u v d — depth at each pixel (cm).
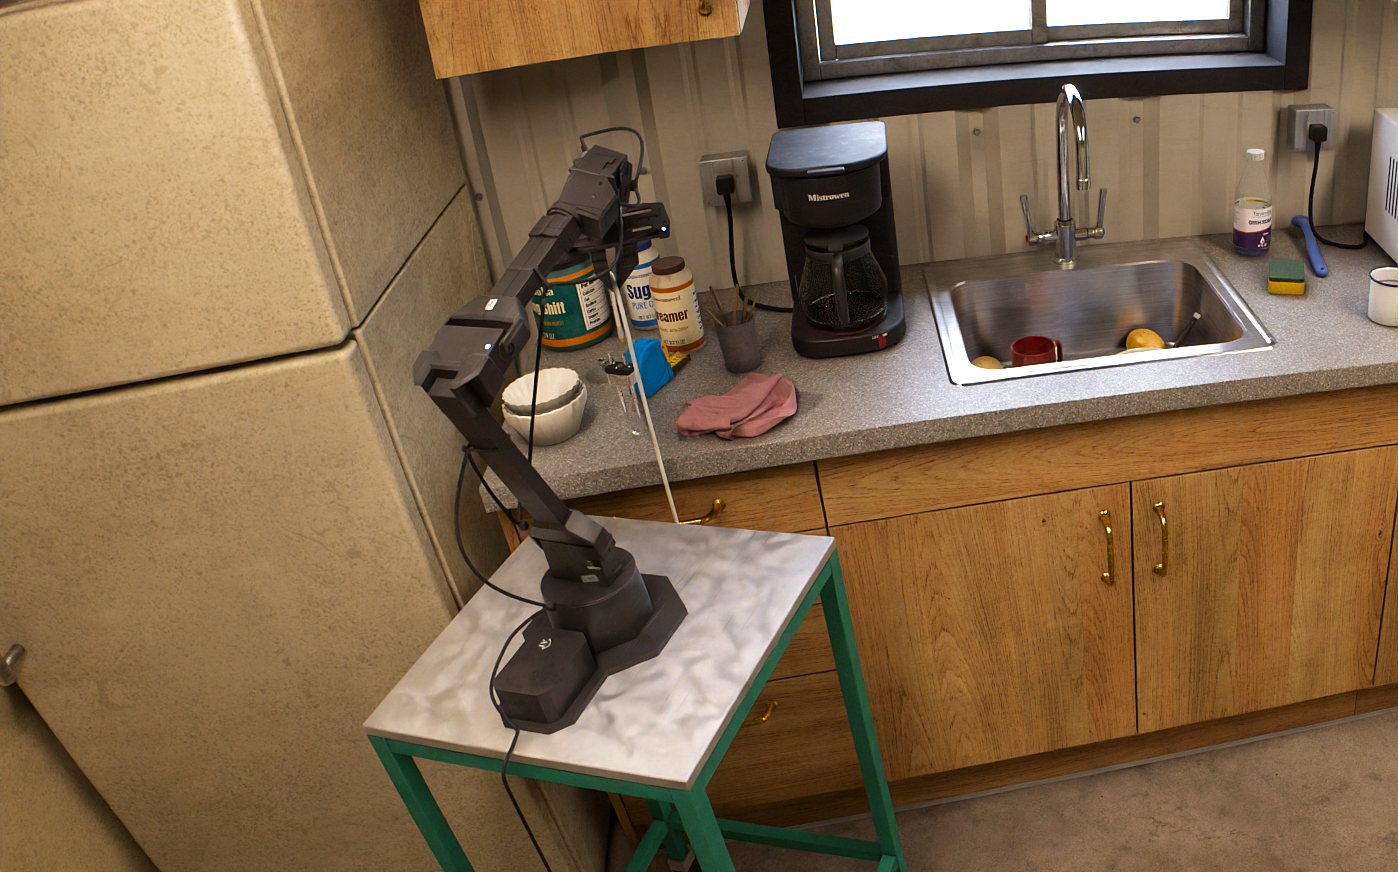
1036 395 179.4
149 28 98.7
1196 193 231.5
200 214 110.8
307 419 128.7
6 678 124.5
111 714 138.6
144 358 116.4
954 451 181.3
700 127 192.3
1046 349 213.7
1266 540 211.7
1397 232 222.3
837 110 198.6
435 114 163.0
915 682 204.3
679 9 153.9
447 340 110.2
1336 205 242.8
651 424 155.4
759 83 191.3
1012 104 208.7
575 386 162.6
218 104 105.6
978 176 216.9
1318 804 236.5
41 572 124.4
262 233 114.8
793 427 169.4
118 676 136.1
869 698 203.0
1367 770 244.7
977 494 187.0
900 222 214.8
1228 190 233.1
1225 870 221.9
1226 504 204.3
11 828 130.3
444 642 137.1
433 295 158.6
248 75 105.4
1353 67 225.7
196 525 129.8
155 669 137.8
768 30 186.5
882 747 210.2
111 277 110.2
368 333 133.5
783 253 210.3
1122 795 236.2
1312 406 198.4
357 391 129.7
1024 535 194.4
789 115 196.2
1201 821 231.6
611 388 178.0
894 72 209.4
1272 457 201.8
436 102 163.5
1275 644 227.1
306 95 117.8
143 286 112.2
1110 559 197.2
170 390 119.8
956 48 211.6
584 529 129.8
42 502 120.0
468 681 131.7
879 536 185.4
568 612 132.6
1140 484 196.2
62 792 142.0
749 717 196.8
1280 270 214.6
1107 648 214.1
